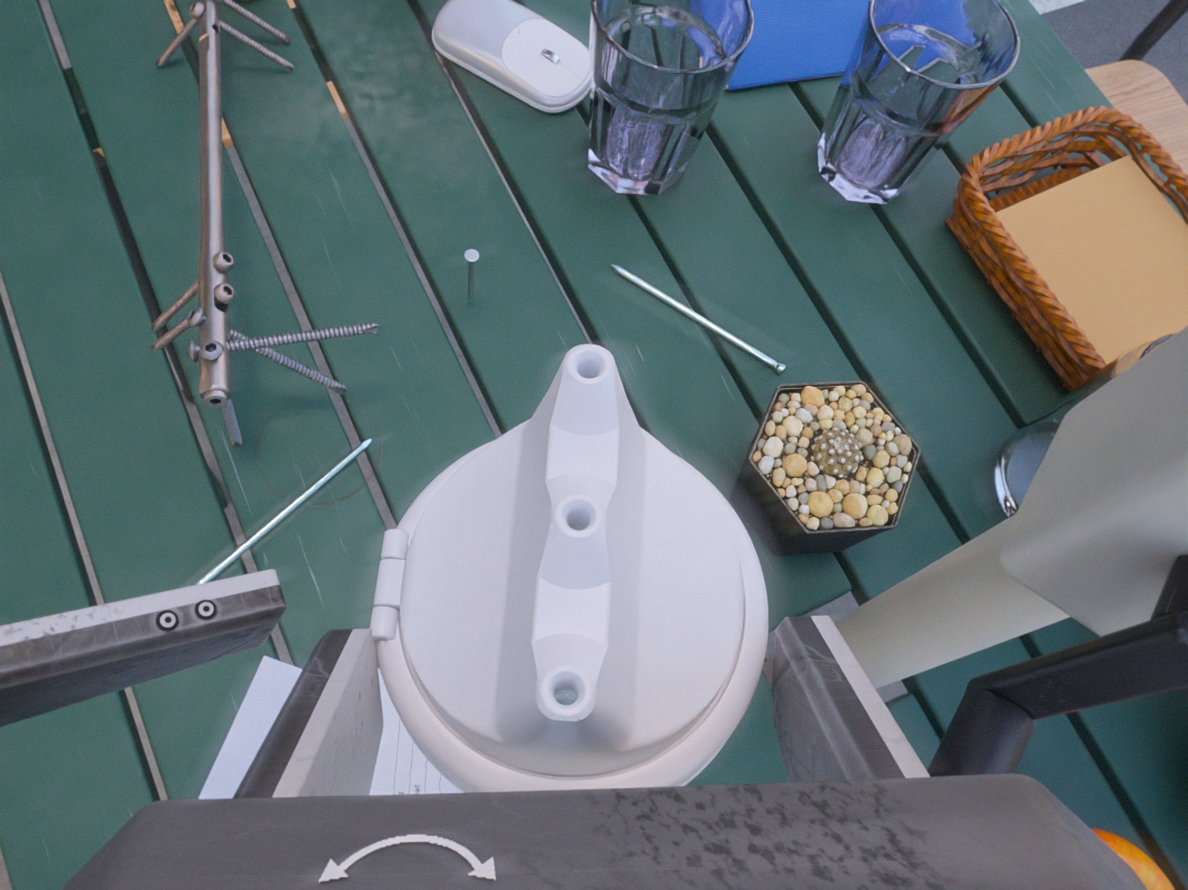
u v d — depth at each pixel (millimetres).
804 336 589
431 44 698
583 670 122
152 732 463
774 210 622
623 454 145
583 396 139
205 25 561
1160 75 1114
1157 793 508
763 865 89
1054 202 606
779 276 603
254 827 94
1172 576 224
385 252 577
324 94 616
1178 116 1092
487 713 145
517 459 162
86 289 546
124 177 576
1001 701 281
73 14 617
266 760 123
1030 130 612
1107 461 242
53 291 543
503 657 145
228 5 593
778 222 619
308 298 560
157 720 465
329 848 92
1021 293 583
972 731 278
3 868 1072
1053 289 580
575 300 586
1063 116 683
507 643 144
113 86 600
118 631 157
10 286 541
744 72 655
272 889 87
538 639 129
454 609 156
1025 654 528
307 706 136
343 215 583
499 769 154
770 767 490
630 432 151
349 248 575
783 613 522
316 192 587
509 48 620
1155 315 582
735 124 645
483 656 150
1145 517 224
